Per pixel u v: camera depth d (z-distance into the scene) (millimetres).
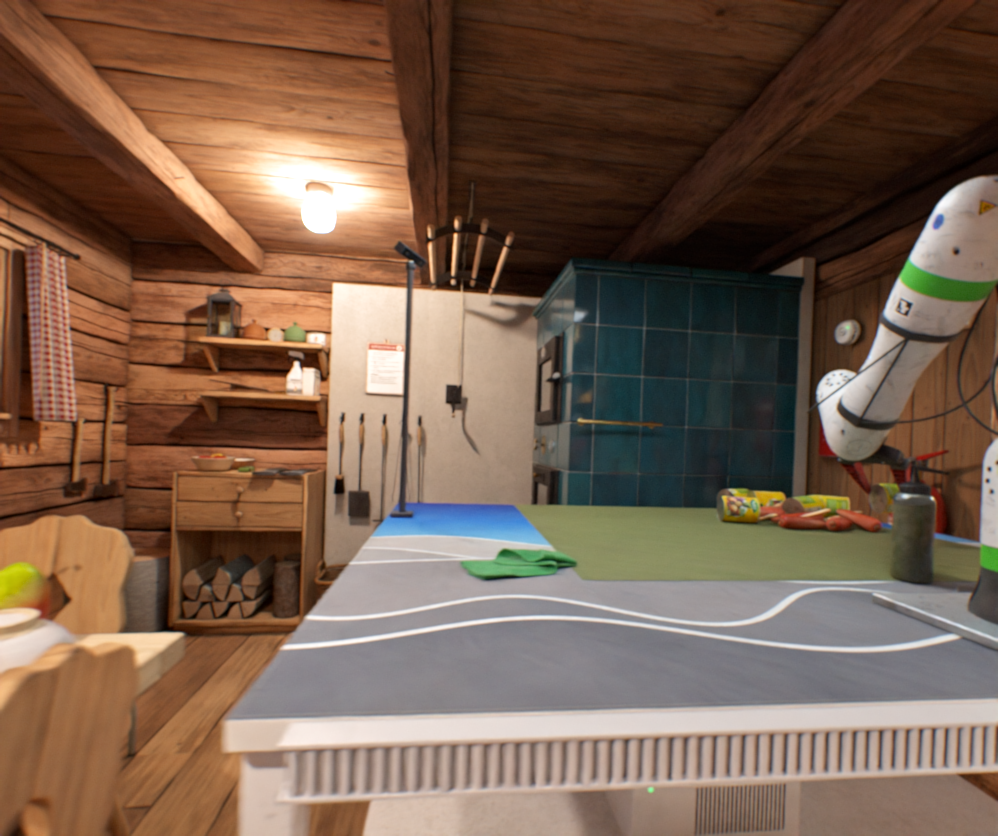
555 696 441
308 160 2013
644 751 397
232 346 2908
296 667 478
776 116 1448
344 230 2696
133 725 1641
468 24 1324
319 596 2659
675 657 531
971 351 1655
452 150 1903
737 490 1766
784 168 1945
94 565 1101
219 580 2638
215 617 2656
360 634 562
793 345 2342
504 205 2340
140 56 1478
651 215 2319
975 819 1173
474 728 394
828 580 866
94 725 510
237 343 2801
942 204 763
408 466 3084
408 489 3026
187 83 1588
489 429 3148
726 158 1699
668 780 400
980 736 431
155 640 770
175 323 2984
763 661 529
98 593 1094
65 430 2438
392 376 3047
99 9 1316
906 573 868
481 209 2388
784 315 2335
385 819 1109
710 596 752
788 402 2343
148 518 2937
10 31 1242
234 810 1423
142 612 2549
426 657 510
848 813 1178
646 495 2253
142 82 1590
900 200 1941
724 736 404
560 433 2371
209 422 2980
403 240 2798
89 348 2586
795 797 1079
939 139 1735
